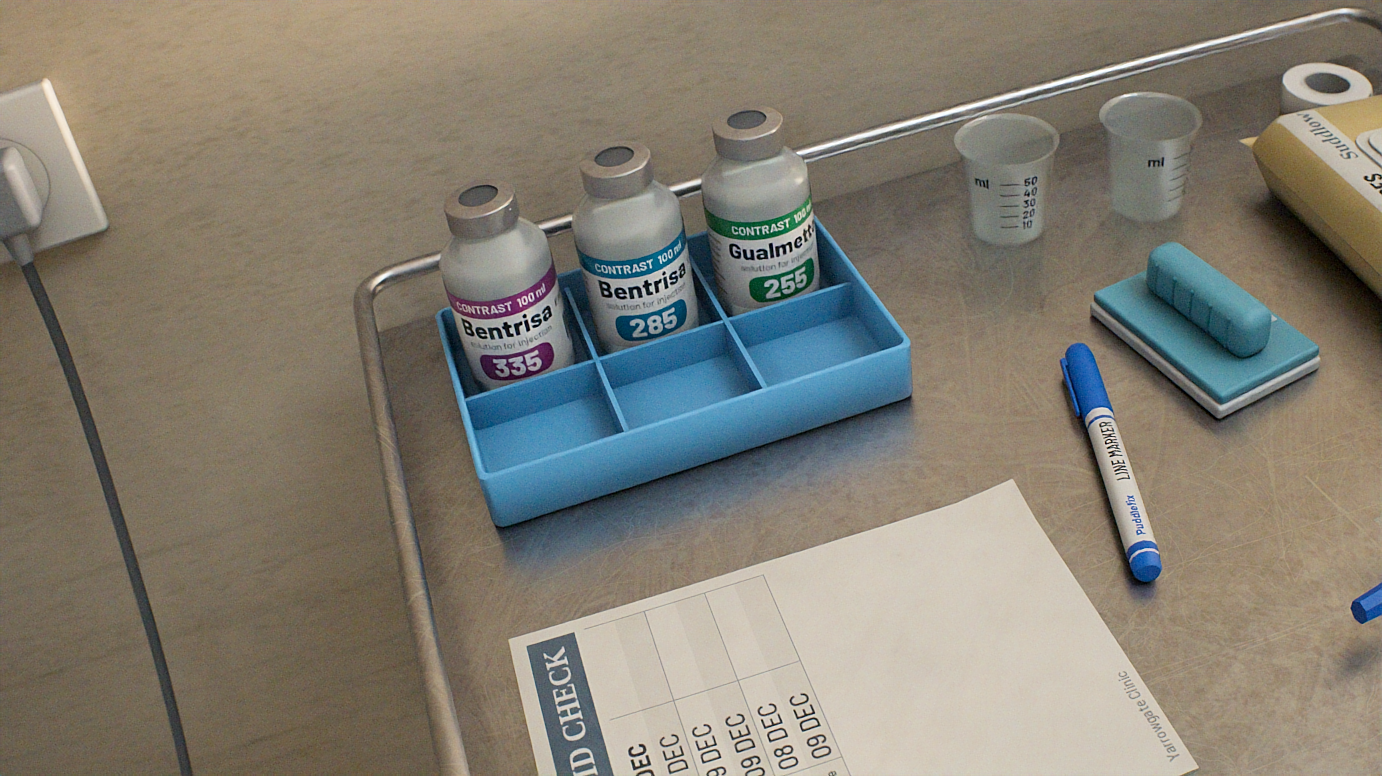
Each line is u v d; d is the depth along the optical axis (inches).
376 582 32.42
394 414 24.68
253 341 27.63
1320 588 18.27
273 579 31.41
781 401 22.04
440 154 26.55
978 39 28.74
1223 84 31.50
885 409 22.81
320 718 34.56
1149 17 29.72
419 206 27.07
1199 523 19.66
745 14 26.79
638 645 19.41
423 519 22.31
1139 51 30.19
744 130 22.91
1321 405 21.20
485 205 22.20
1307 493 19.74
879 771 17.08
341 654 33.45
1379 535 18.82
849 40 27.83
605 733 18.24
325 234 26.76
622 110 27.22
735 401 21.76
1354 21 29.12
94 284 25.75
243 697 33.32
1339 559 18.62
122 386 27.24
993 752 17.04
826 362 23.79
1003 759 16.93
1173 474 20.55
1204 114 29.03
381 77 25.24
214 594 31.13
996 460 21.43
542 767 17.93
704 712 18.28
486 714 18.87
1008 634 18.55
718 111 27.89
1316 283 23.73
